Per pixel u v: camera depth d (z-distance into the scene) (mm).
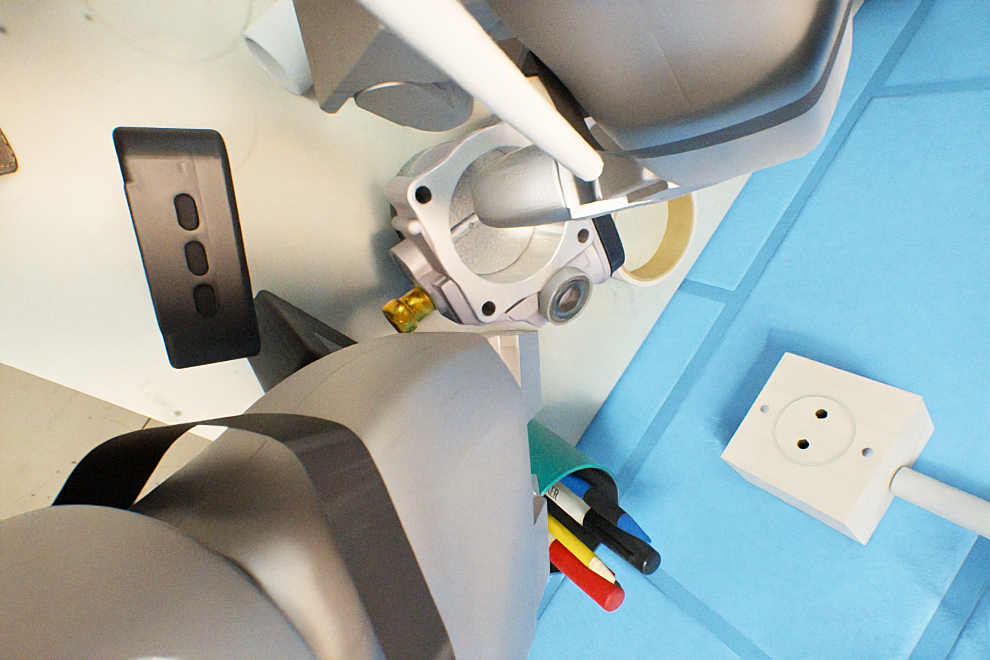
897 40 440
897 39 440
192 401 272
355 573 56
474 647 89
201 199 154
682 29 62
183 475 72
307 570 59
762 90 71
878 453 267
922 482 269
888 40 444
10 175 211
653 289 437
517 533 113
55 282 228
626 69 68
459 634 83
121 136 142
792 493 283
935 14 427
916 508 283
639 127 80
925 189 363
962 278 322
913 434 277
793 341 371
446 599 79
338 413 78
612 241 296
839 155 419
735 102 73
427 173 227
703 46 64
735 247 442
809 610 291
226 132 246
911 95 404
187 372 267
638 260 417
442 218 236
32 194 216
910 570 273
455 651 82
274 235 270
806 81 72
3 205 213
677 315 446
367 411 78
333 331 284
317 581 59
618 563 373
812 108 79
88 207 227
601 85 72
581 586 298
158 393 262
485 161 266
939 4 429
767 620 301
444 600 79
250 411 84
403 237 291
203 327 164
